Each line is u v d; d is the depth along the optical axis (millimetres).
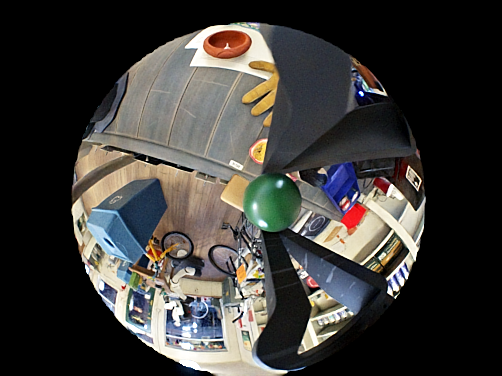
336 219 508
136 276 826
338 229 721
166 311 1662
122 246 430
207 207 1336
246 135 225
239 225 1615
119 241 407
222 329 1923
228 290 2231
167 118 165
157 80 101
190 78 127
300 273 998
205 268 2293
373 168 253
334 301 687
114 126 113
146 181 889
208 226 1520
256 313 1353
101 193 790
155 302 1621
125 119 121
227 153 240
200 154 229
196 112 176
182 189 1137
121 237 431
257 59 120
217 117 192
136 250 561
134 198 612
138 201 663
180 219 1362
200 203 1285
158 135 179
